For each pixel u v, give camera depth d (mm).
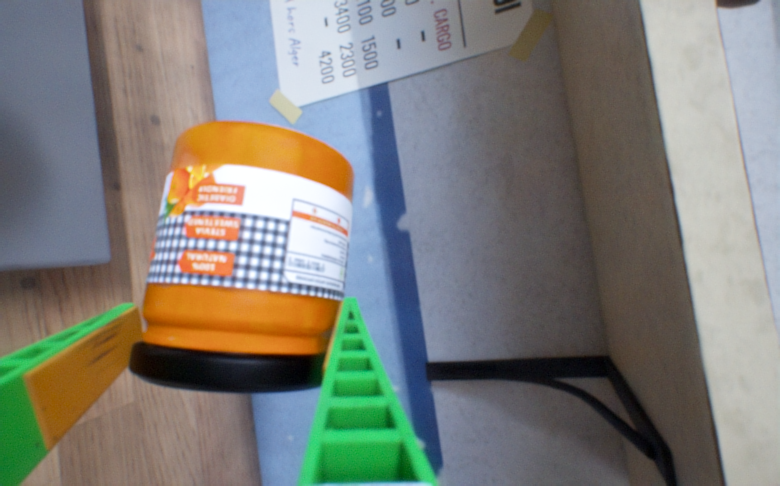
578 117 296
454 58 381
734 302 129
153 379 106
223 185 114
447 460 389
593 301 342
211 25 488
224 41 481
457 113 382
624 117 175
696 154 132
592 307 342
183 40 451
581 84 263
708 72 131
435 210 391
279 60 452
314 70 436
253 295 109
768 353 126
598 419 342
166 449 358
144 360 109
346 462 65
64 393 99
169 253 114
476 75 375
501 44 365
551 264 354
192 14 471
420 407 398
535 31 355
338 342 98
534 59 357
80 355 104
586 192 314
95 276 323
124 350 122
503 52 367
